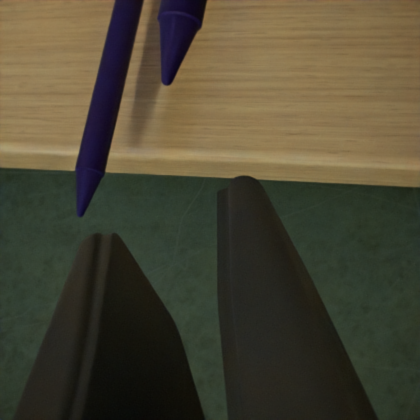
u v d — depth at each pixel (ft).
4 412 1.064
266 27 0.975
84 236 1.100
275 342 0.200
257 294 0.214
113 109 0.912
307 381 0.188
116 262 0.259
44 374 0.226
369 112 0.907
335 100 0.923
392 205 0.986
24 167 1.082
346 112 0.915
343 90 0.923
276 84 0.950
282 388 0.189
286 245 0.232
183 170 0.997
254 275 0.220
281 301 0.209
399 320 0.946
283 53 0.959
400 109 0.897
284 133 0.930
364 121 0.906
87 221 1.105
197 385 0.997
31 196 1.142
